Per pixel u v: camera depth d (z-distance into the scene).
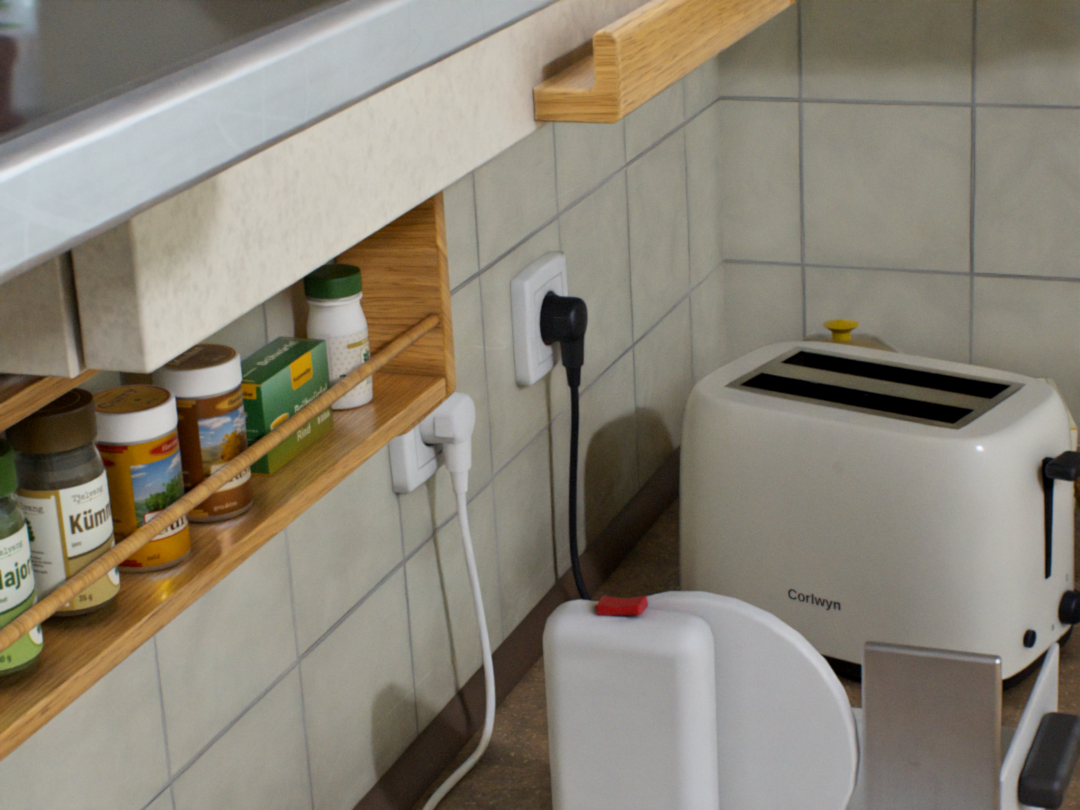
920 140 1.994
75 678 1.012
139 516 1.102
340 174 0.621
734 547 1.651
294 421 1.193
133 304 0.533
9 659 0.997
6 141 0.223
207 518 1.167
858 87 1.998
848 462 1.573
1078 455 1.567
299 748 1.373
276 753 1.346
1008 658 1.579
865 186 2.026
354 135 0.628
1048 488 1.576
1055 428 1.589
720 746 1.300
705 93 2.010
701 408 1.645
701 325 2.052
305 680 1.374
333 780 1.420
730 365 1.698
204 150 0.250
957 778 1.258
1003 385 1.627
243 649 1.298
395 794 1.486
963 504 1.538
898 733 1.262
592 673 1.280
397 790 1.489
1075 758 1.343
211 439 1.154
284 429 1.183
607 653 1.272
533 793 1.503
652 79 0.761
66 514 1.037
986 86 1.957
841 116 2.013
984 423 1.557
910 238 2.027
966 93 1.965
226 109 0.254
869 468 1.564
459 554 1.578
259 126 0.261
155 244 0.535
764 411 1.609
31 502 1.036
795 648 1.264
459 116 0.692
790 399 1.621
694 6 0.797
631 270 1.865
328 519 1.386
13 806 1.095
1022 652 1.590
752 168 2.059
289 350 1.259
